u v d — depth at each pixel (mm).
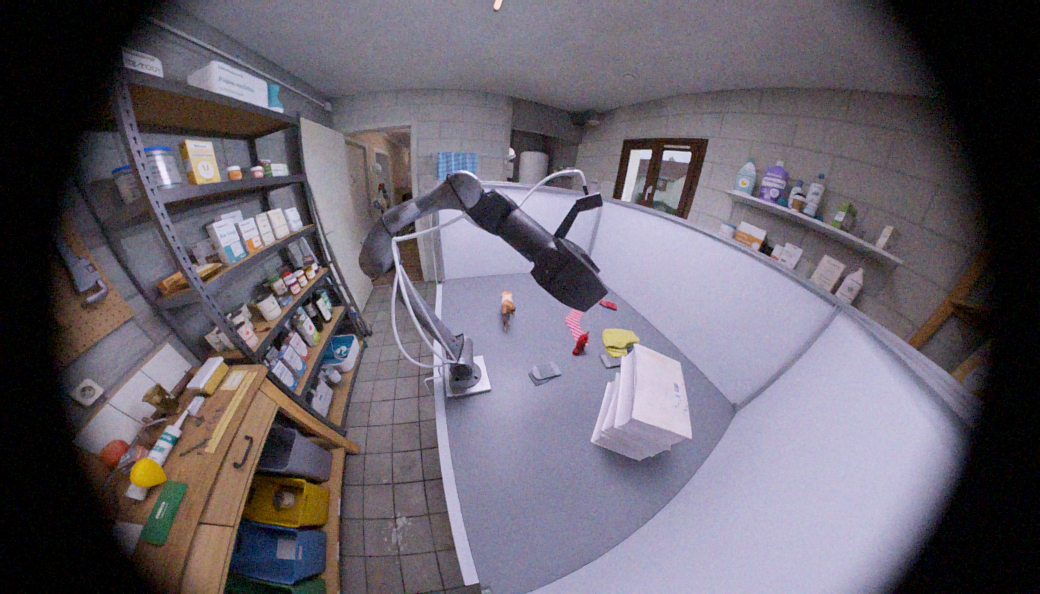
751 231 658
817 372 141
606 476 350
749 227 665
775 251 560
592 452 410
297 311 819
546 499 308
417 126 1468
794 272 273
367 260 289
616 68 798
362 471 660
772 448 136
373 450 790
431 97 1326
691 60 445
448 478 329
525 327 838
